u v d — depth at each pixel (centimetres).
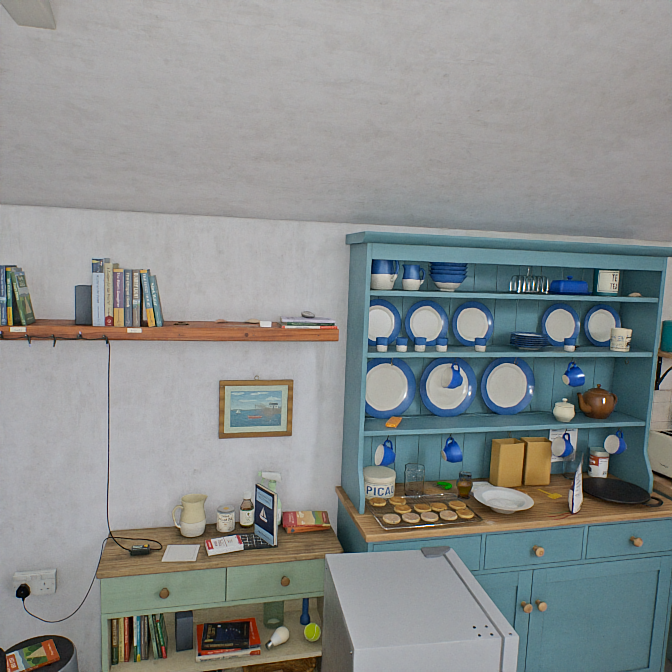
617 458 266.4
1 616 219.5
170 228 216.5
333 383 239.7
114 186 197.6
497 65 157.6
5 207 202.4
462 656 149.1
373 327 235.9
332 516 247.2
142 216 213.6
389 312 237.1
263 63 150.8
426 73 158.5
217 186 202.1
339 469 245.2
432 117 175.9
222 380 227.2
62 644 208.4
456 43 149.2
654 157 204.9
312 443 240.8
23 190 195.9
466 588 173.2
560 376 262.2
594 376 266.7
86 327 192.0
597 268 244.3
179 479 229.3
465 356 225.1
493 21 143.5
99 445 220.3
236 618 237.8
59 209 206.7
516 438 260.8
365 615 157.8
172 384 224.0
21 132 168.9
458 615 159.4
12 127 166.6
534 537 218.7
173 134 174.6
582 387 265.8
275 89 160.0
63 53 143.1
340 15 138.5
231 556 207.3
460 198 221.5
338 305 236.0
